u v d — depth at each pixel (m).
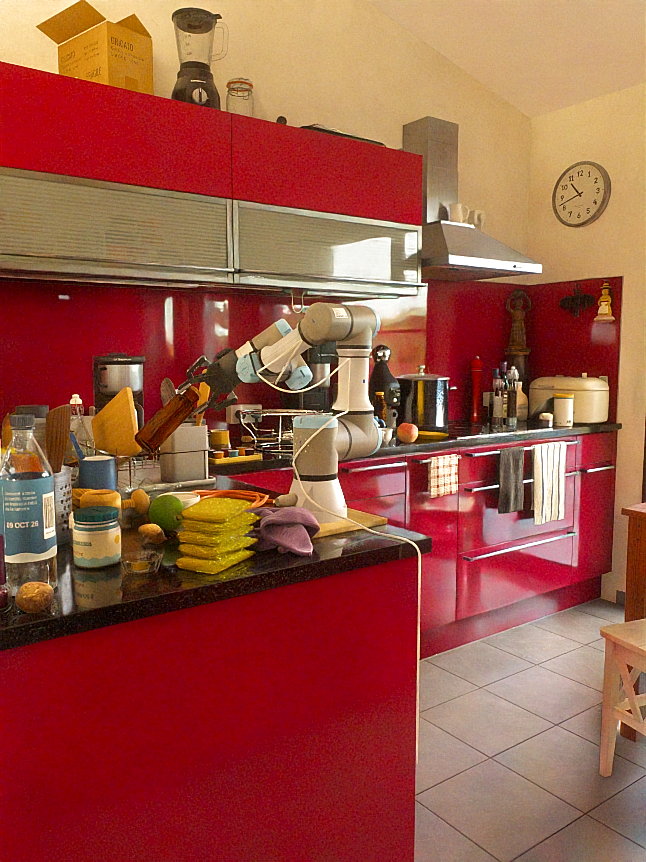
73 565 1.161
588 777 2.110
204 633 1.084
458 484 2.874
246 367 1.526
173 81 2.623
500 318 3.785
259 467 2.280
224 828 1.136
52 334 2.441
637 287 3.383
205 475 1.874
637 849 1.805
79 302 2.485
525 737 2.331
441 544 2.836
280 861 1.208
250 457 2.286
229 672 1.116
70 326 2.474
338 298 3.110
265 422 2.976
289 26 2.889
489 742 2.301
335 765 1.263
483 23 3.102
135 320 2.609
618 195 3.431
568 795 2.025
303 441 1.401
